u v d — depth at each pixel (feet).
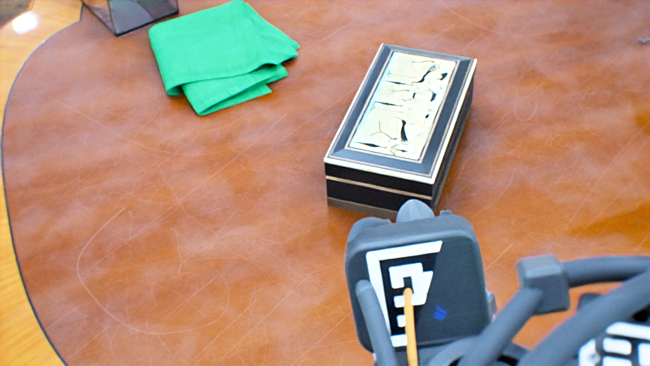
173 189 2.442
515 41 2.902
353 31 2.978
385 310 1.119
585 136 2.544
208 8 3.115
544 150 2.506
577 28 2.944
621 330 0.759
